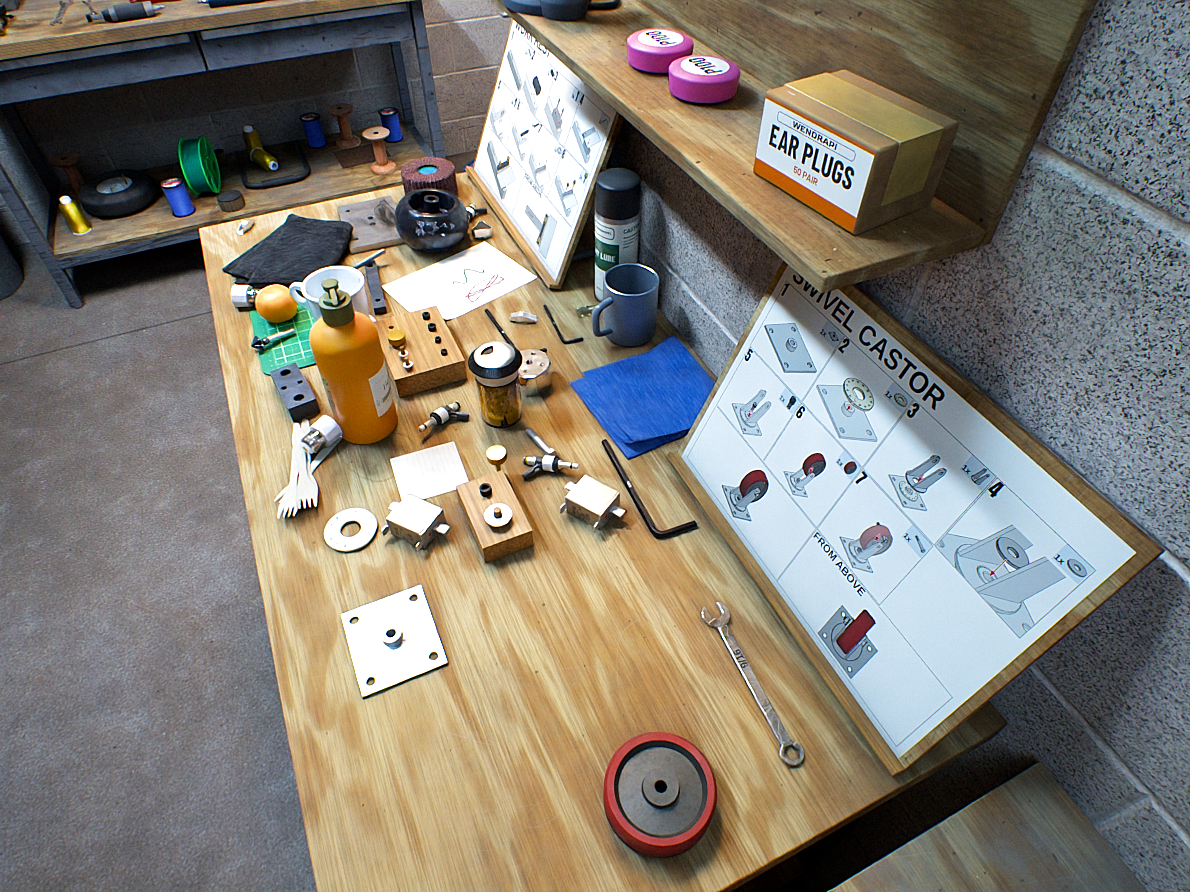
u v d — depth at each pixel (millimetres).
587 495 874
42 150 2703
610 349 1102
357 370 872
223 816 1473
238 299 1138
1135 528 520
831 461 742
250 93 2884
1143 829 621
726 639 777
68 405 2267
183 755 1554
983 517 612
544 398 1028
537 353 1037
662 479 931
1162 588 539
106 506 2002
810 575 769
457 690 739
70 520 1968
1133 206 477
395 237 1280
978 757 799
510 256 1267
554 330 1131
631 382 1045
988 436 606
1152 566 541
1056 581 564
